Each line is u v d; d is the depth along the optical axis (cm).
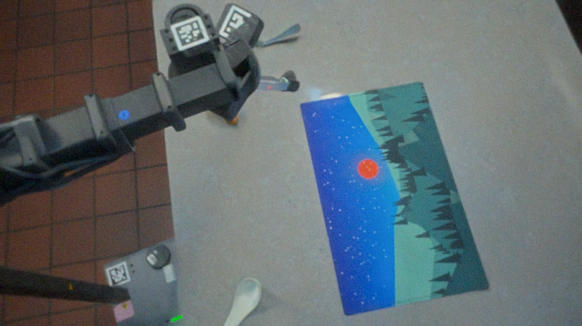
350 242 83.0
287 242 83.7
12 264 156.8
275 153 89.8
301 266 82.1
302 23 99.9
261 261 82.7
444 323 78.0
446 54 96.0
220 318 79.6
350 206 85.3
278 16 100.8
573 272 80.1
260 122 92.2
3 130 41.3
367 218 84.4
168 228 159.1
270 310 79.8
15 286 83.8
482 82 93.4
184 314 80.1
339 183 86.9
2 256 157.9
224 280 81.8
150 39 186.1
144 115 42.9
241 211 86.0
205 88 43.8
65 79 181.1
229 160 89.6
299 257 82.7
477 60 95.2
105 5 192.7
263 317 79.4
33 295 92.8
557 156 87.4
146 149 169.6
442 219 83.8
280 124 91.9
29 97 178.9
